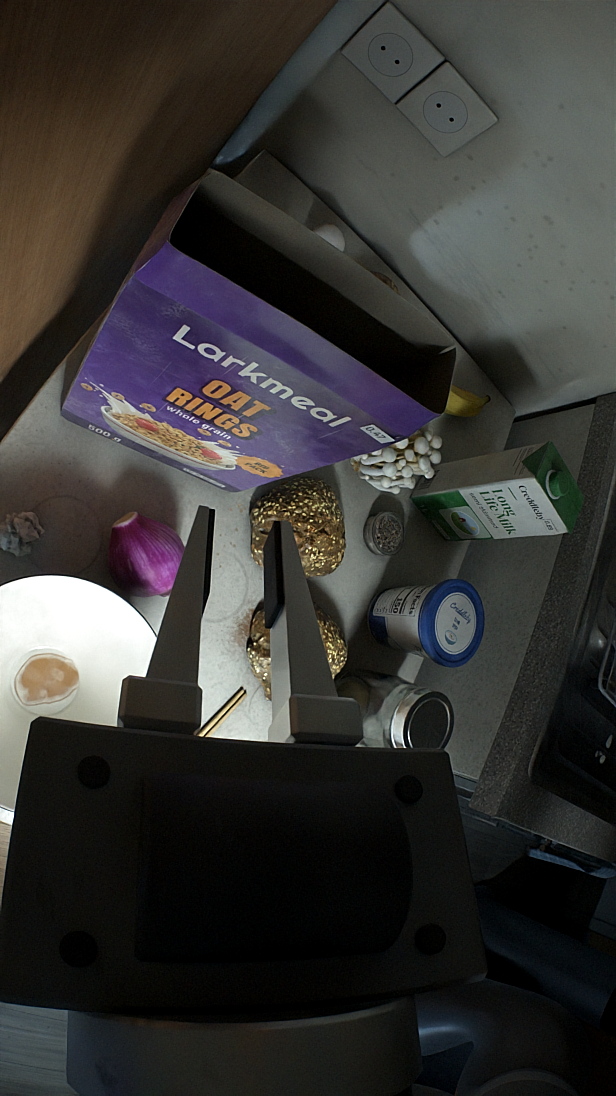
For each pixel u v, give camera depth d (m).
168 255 0.218
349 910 0.075
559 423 0.765
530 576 0.657
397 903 0.078
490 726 0.579
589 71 0.355
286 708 0.126
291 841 0.078
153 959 0.069
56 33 0.126
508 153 0.477
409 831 0.100
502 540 0.732
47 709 0.432
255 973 0.074
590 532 0.620
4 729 0.390
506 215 0.550
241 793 0.085
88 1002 0.063
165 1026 0.059
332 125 0.535
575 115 0.403
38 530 0.417
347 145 0.554
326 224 0.578
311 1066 0.057
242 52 0.313
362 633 0.632
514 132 0.452
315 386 0.293
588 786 0.613
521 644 0.610
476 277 0.655
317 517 0.552
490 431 0.780
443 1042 0.598
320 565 0.577
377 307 0.303
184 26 0.200
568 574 0.611
